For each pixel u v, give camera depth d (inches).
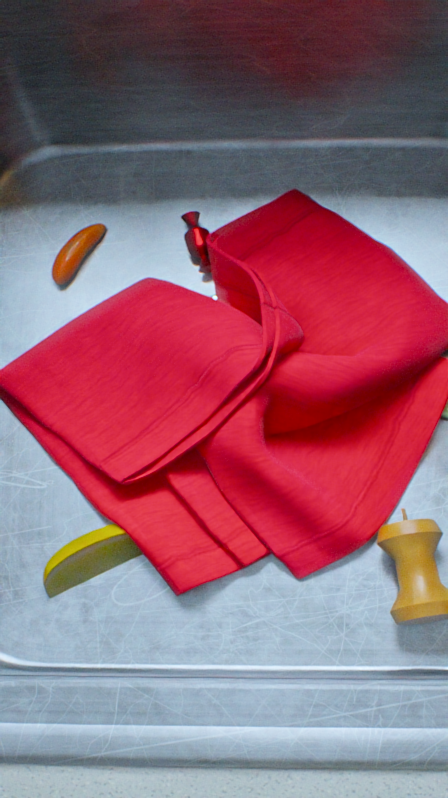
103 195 27.61
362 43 23.58
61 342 26.29
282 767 17.71
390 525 24.67
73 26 23.07
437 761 17.48
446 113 26.16
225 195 27.42
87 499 26.16
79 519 26.27
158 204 27.48
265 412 24.79
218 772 17.78
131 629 25.79
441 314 25.88
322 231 26.73
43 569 26.13
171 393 25.43
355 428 26.04
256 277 24.93
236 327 24.78
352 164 27.38
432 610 24.05
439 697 17.68
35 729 17.92
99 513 26.27
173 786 17.78
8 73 24.65
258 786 17.71
